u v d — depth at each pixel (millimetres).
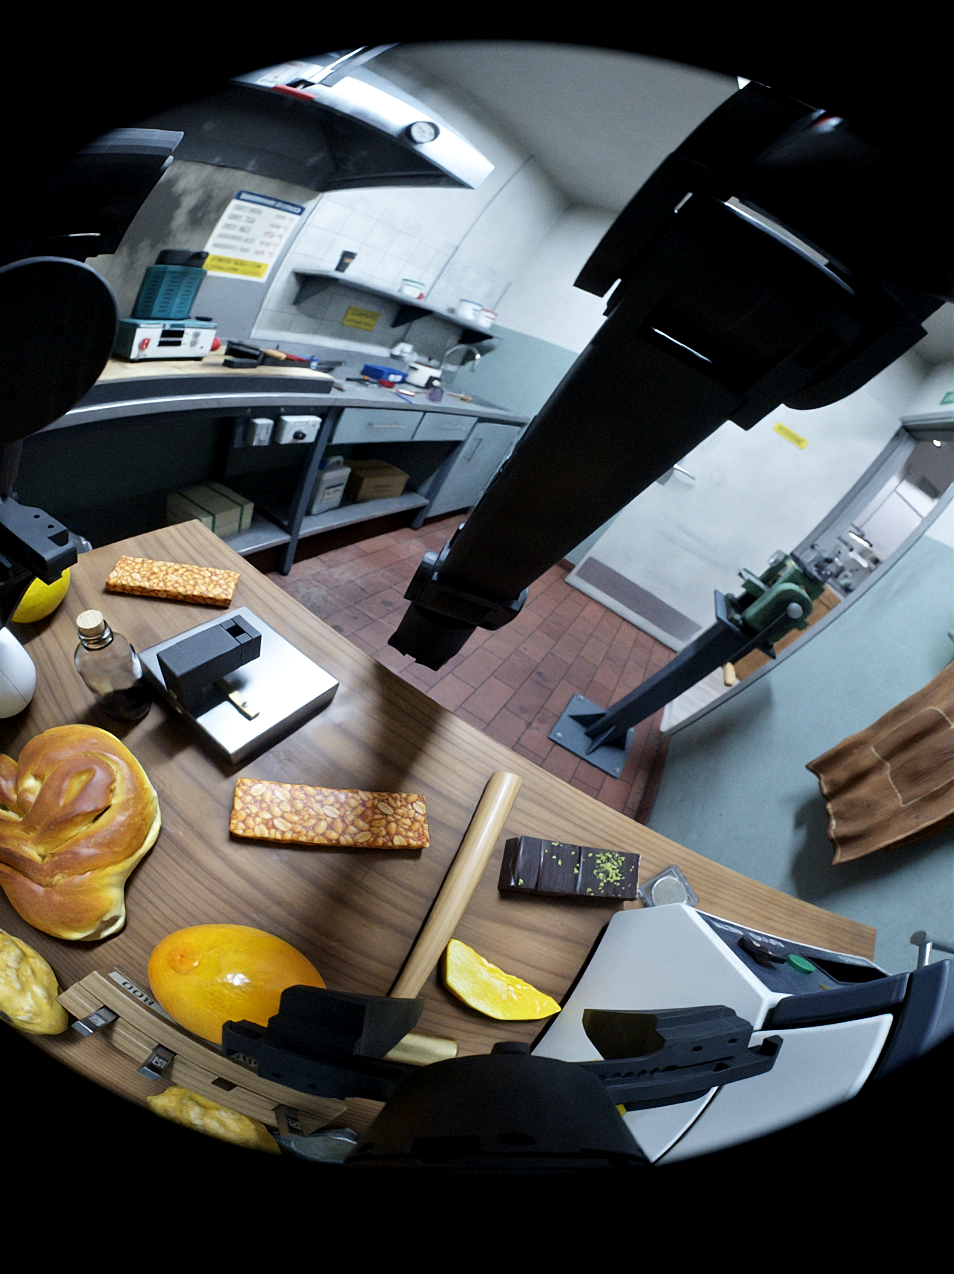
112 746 154
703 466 1844
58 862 86
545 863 226
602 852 247
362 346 1576
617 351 90
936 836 303
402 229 1026
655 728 1748
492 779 279
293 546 1482
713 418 106
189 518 1122
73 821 107
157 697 224
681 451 123
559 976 168
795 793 740
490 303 1898
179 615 284
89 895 87
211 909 137
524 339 2027
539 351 2037
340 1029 58
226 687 229
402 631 351
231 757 204
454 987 138
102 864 104
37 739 125
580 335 1884
